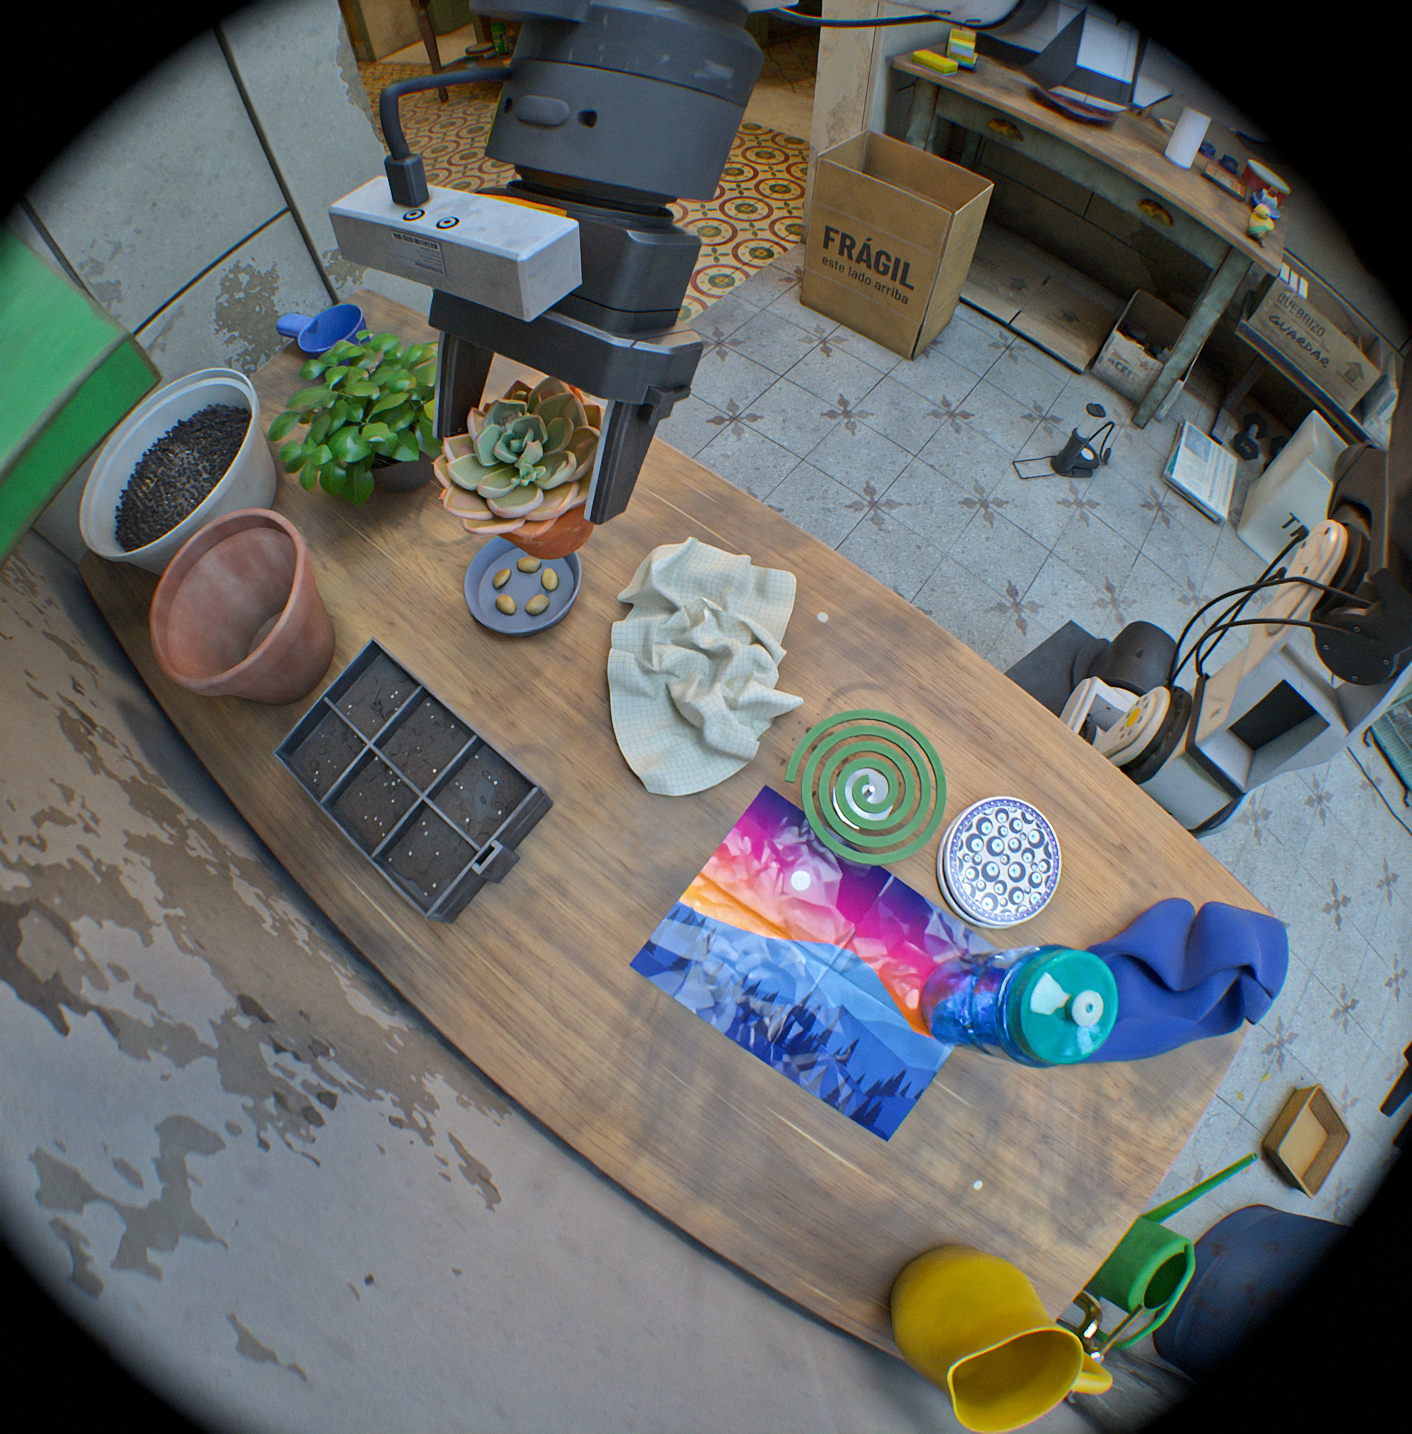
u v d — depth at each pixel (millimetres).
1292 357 1301
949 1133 482
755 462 1683
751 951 532
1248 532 1566
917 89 1280
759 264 1927
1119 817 550
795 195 2062
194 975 304
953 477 1663
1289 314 1207
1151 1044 455
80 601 631
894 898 539
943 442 1697
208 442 628
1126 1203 446
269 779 584
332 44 486
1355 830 1345
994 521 1623
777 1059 506
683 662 584
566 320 238
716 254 1947
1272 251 1002
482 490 300
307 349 695
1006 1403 286
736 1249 461
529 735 588
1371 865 1311
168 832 421
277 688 552
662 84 168
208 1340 117
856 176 1359
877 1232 459
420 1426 140
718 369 1783
